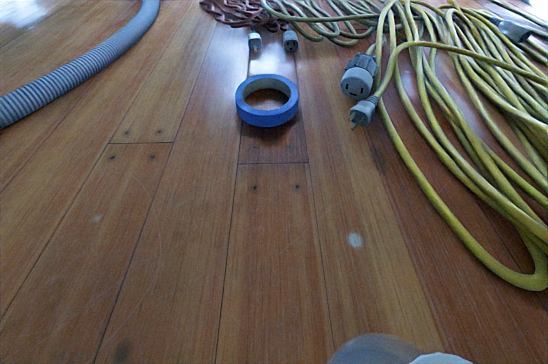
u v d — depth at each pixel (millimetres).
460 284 240
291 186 317
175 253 262
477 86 443
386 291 237
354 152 356
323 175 329
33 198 308
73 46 587
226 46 583
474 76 457
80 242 270
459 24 626
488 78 452
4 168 340
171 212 294
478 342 210
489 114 398
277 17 586
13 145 370
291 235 274
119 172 334
